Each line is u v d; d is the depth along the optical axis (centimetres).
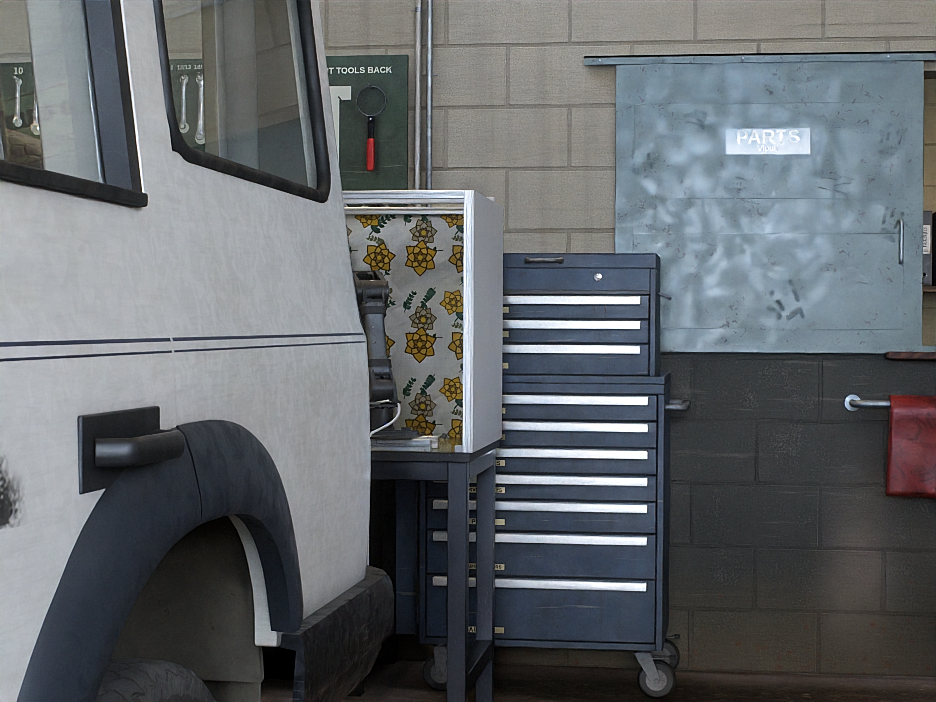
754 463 552.1
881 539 546.6
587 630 510.2
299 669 218.9
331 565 244.3
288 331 223.4
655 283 512.4
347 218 492.5
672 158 552.4
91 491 151.1
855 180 544.1
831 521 548.8
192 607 218.8
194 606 218.6
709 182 550.8
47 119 174.8
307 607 232.0
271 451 211.7
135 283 168.8
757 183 548.6
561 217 560.3
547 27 560.3
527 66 561.5
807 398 549.5
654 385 506.5
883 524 546.5
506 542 513.4
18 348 137.4
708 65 550.6
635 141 554.1
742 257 549.6
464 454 428.1
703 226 551.4
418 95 564.5
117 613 151.1
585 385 509.4
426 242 489.5
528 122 561.6
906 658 545.9
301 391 227.0
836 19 546.8
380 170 565.1
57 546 143.9
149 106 180.6
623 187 555.0
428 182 562.4
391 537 568.6
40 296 144.9
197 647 220.3
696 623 555.5
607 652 559.7
